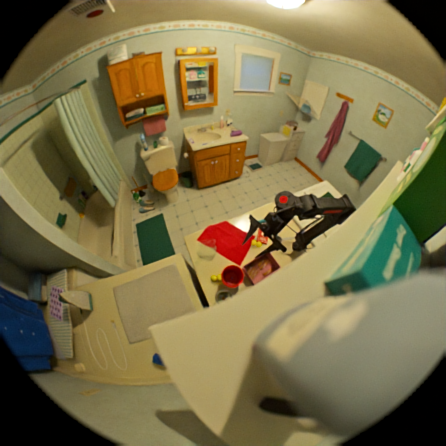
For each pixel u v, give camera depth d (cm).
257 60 137.0
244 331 10.9
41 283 35.6
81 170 139.1
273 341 7.0
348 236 17.5
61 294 30.2
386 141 110.7
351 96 127.2
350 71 101.6
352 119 146.9
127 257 134.1
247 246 79.1
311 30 58.8
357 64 83.6
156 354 39.7
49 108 52.2
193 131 192.6
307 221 91.1
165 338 9.8
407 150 83.6
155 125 153.0
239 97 178.6
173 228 185.4
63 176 110.5
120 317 49.5
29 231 25.7
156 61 86.7
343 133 173.4
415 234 11.4
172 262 73.0
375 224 15.9
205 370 8.1
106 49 52.2
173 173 189.8
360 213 20.4
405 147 85.1
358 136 150.9
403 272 7.7
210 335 10.5
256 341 9.3
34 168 55.6
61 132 85.4
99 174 119.8
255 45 114.9
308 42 97.4
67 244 52.8
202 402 5.3
